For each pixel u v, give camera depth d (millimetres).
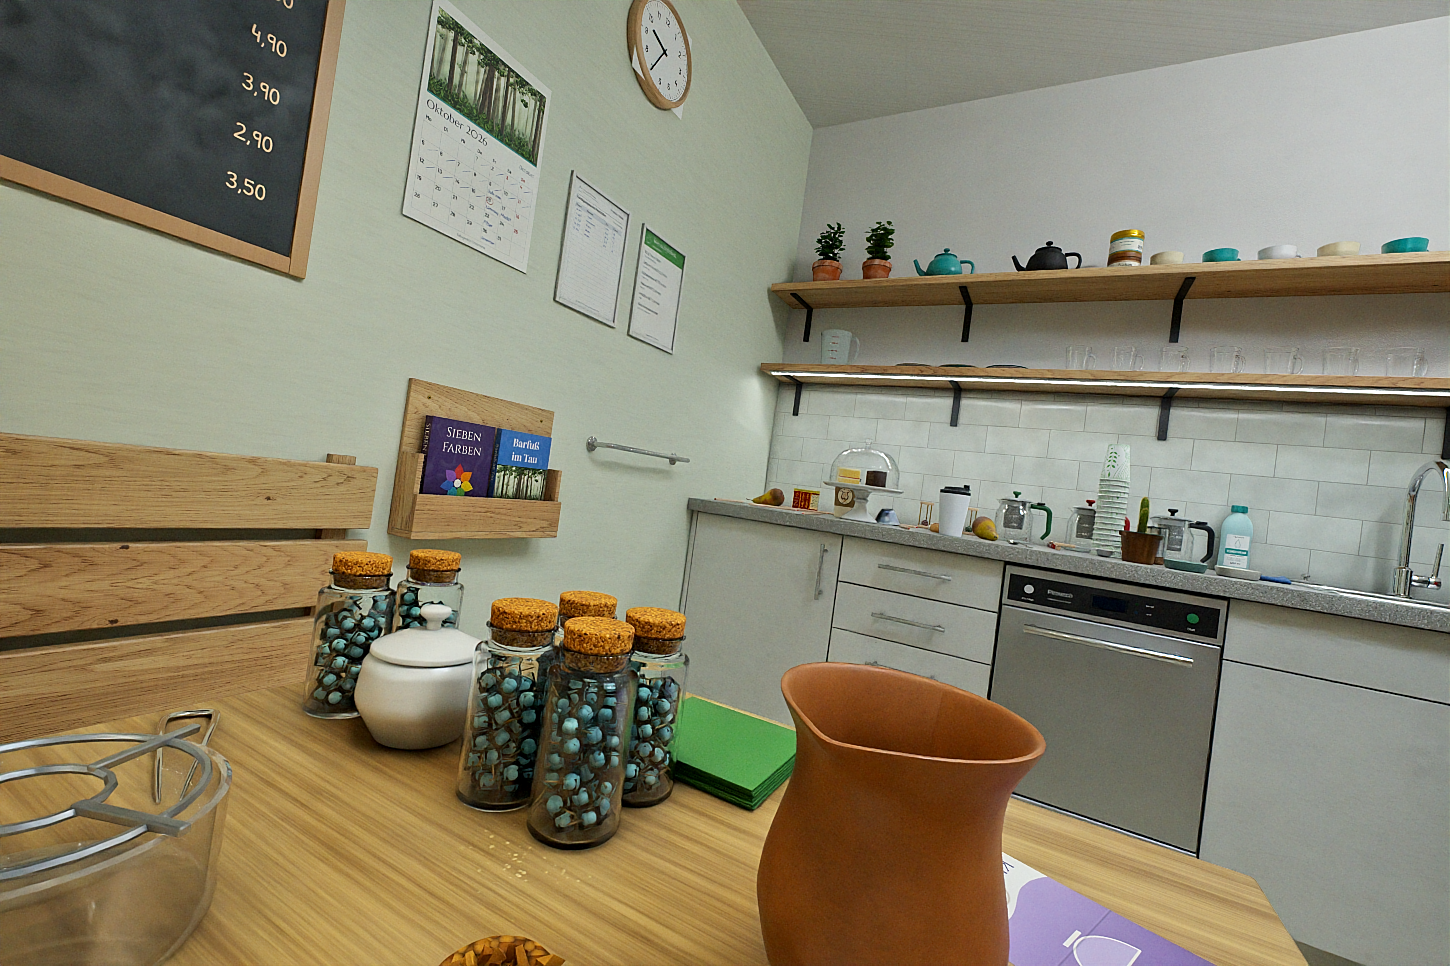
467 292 1257
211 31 851
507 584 1436
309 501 991
